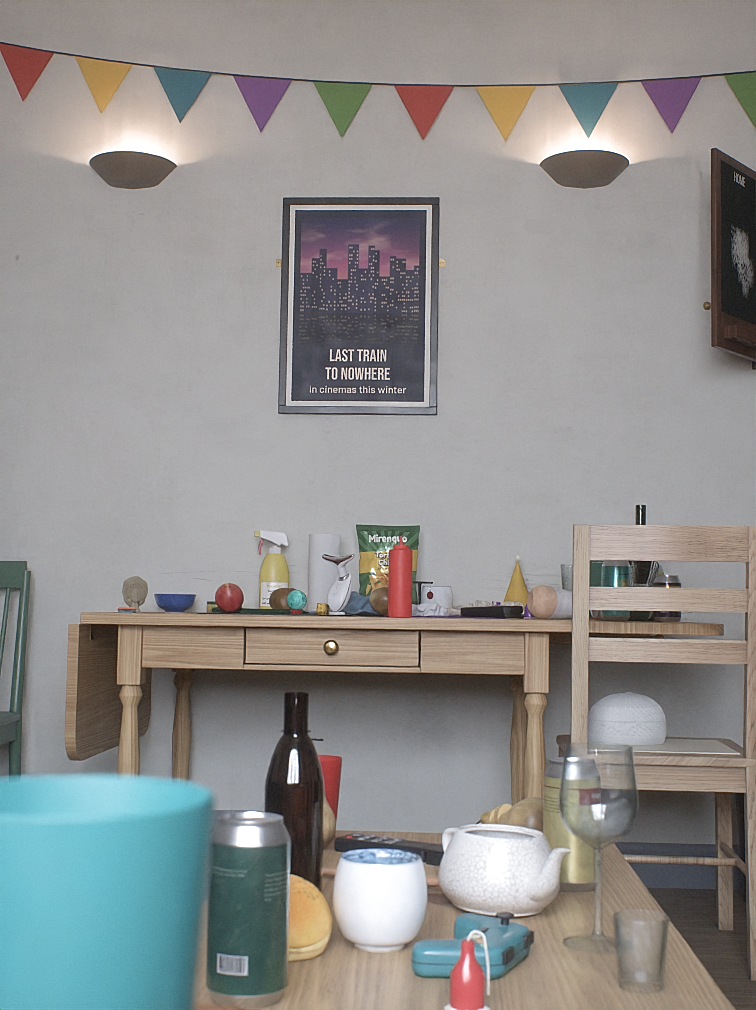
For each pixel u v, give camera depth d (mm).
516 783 3539
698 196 3756
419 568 3717
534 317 3755
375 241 3786
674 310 3734
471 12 3836
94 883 306
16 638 3648
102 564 3768
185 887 324
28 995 303
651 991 1101
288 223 3798
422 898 1216
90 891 305
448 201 3796
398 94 3829
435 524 3724
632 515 3695
